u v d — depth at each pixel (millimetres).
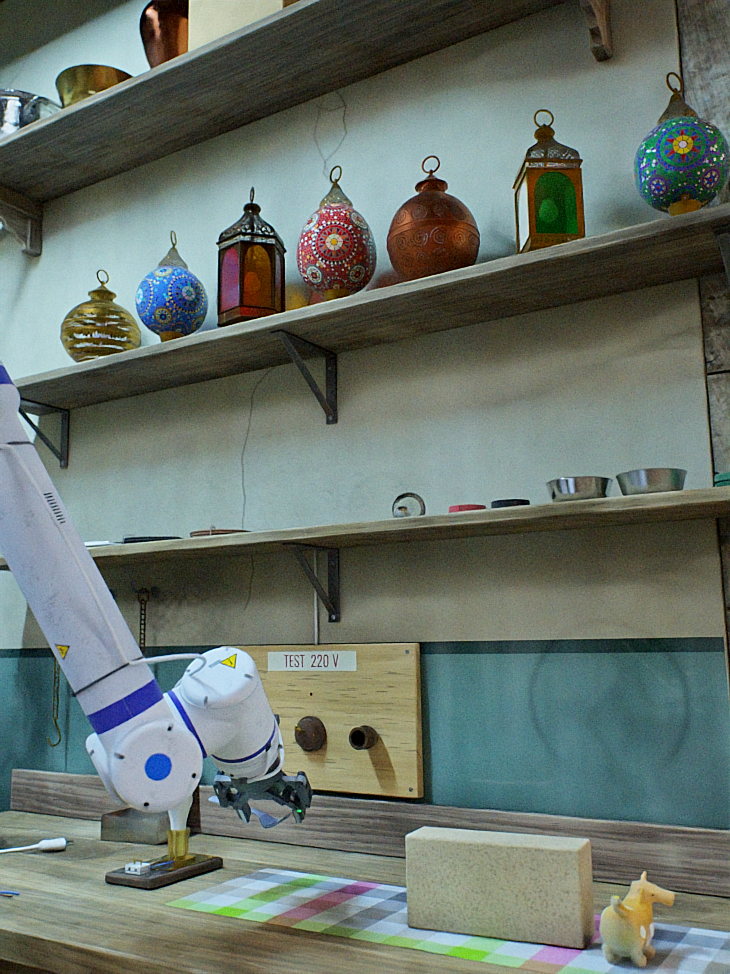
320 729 1672
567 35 1631
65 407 2170
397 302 1533
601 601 1467
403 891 1360
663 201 1369
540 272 1418
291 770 1705
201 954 1103
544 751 1483
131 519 2043
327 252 1635
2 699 2190
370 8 1649
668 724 1389
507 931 1130
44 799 2043
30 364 2300
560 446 1537
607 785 1424
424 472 1667
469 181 1698
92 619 1048
